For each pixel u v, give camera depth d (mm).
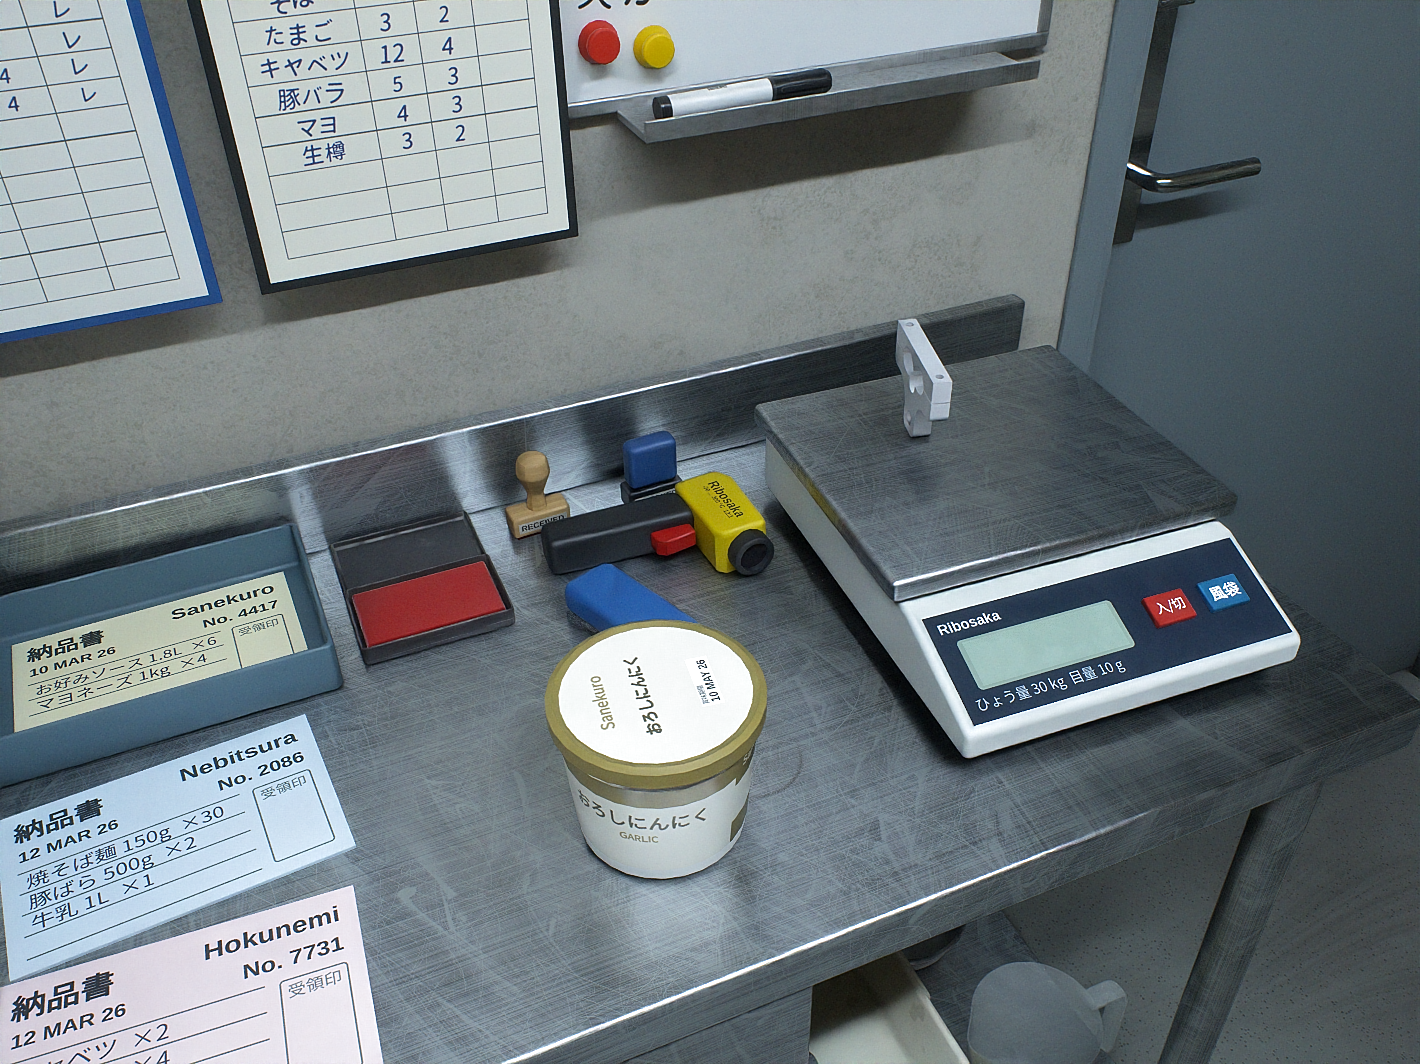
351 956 682
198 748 812
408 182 834
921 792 771
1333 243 1402
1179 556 852
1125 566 843
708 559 955
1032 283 1155
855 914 701
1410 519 1792
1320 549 1741
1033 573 836
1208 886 1719
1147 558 850
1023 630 805
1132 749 796
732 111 863
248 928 697
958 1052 1092
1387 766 1887
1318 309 1455
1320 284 1432
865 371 1097
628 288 990
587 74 871
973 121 1031
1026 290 1157
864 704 833
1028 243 1127
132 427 892
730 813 707
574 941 690
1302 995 1584
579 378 1018
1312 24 1216
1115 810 757
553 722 679
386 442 956
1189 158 1248
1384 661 1998
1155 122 1200
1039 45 1001
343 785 784
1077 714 785
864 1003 1231
